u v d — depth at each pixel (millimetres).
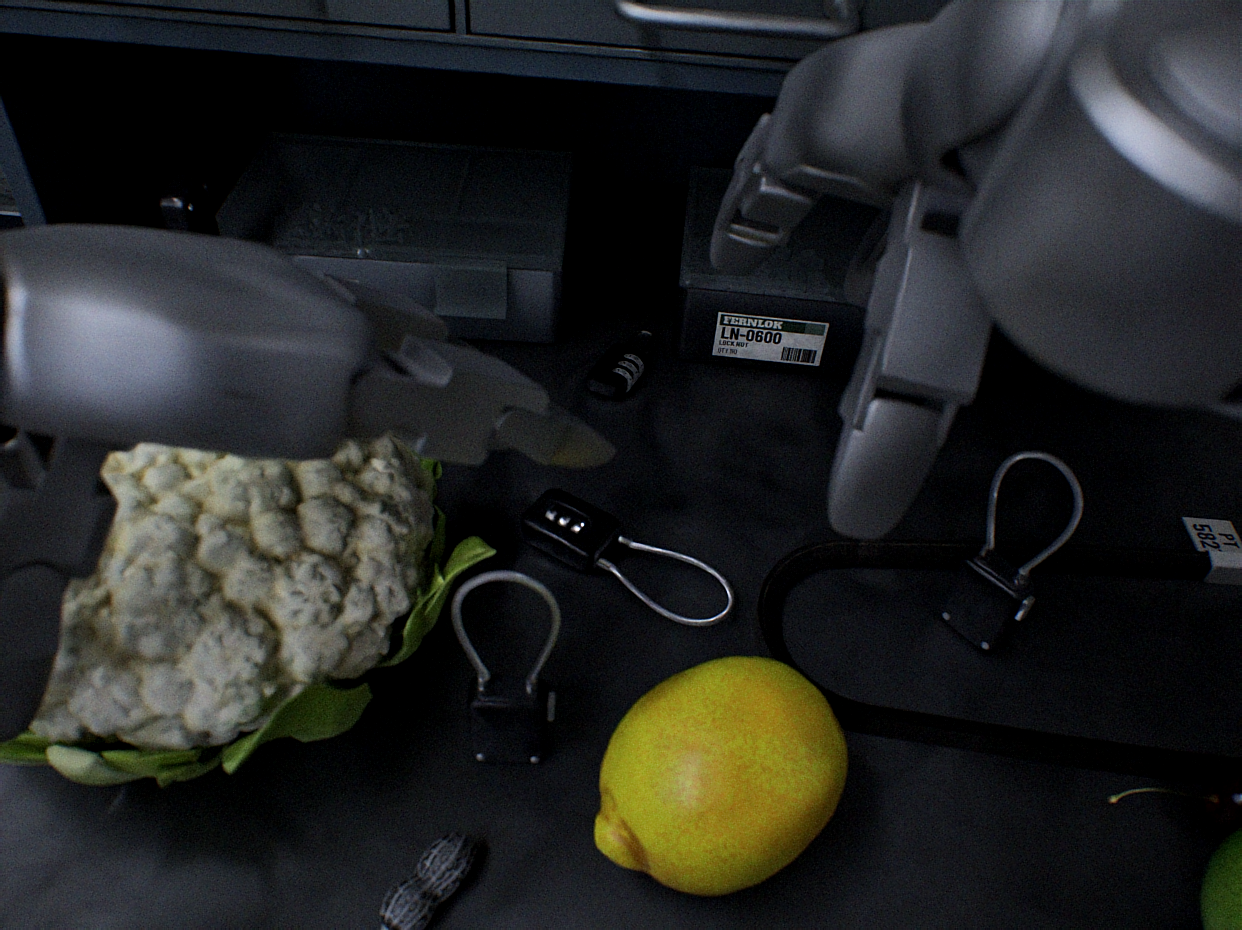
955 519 508
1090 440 560
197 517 330
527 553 474
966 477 531
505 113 719
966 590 437
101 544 257
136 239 249
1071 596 475
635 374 561
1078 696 434
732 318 563
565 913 353
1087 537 504
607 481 513
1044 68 184
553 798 384
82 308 213
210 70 638
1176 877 377
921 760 406
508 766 393
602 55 406
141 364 217
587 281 645
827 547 473
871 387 265
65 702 322
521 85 704
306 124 733
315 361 235
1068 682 439
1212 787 389
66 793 374
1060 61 174
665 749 329
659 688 357
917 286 254
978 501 519
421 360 274
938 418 266
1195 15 171
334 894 353
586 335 603
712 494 510
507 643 436
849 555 473
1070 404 583
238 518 331
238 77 682
